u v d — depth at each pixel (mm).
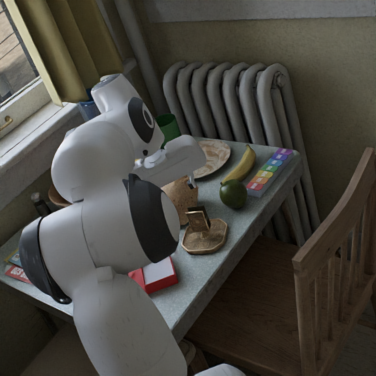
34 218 1672
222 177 1544
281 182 1446
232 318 1522
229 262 1302
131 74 1967
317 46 1598
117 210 684
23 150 1608
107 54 1704
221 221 1380
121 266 694
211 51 1854
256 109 1672
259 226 1384
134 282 686
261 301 1539
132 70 1968
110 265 689
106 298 654
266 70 1598
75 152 726
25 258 698
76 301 677
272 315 1489
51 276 691
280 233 1948
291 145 1752
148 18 1927
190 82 1808
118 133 814
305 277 1044
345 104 1671
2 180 1605
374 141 1695
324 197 1986
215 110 1738
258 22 1666
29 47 1576
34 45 1545
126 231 676
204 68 1747
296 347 1386
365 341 1856
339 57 1578
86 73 1668
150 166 1207
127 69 1880
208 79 1708
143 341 666
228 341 1465
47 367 1541
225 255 1294
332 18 1511
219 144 1653
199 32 1831
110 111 1055
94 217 685
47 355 1574
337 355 1403
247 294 1575
